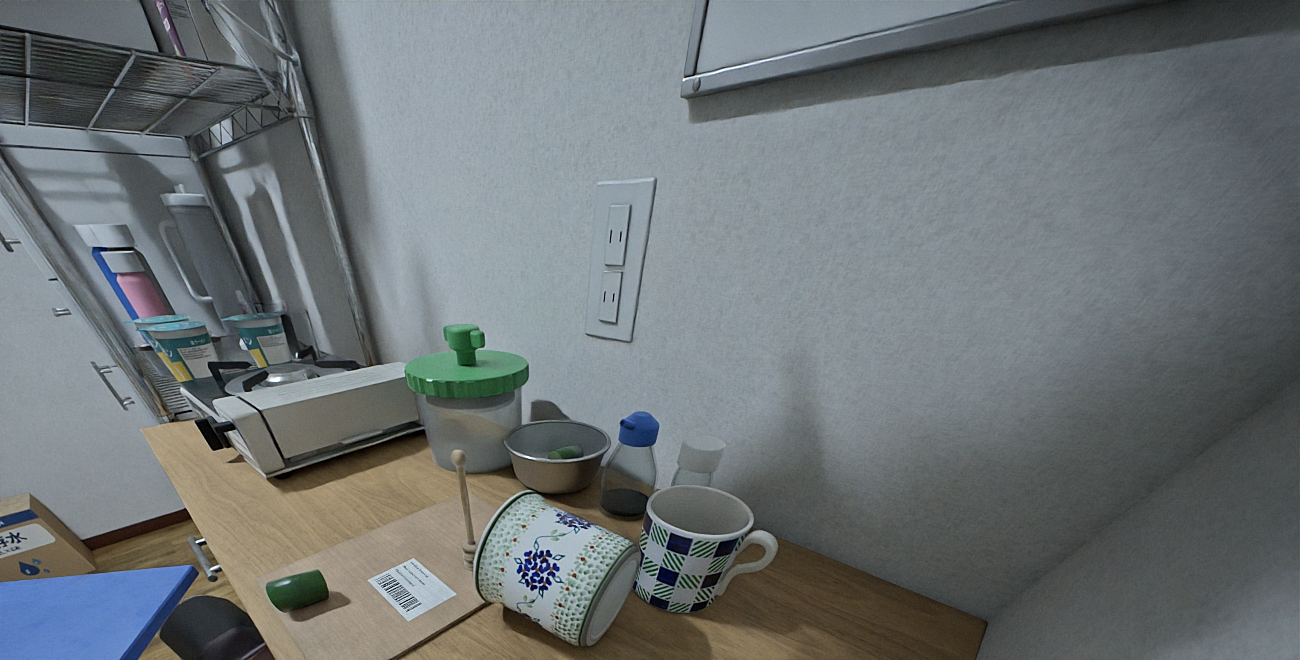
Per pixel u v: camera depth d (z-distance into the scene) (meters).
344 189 0.639
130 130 0.857
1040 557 0.283
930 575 0.335
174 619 1.231
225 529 0.421
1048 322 0.233
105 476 1.756
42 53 0.484
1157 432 0.225
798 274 0.300
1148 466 0.233
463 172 0.465
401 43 0.440
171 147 0.933
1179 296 0.201
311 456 0.515
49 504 1.686
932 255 0.251
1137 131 0.189
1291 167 0.170
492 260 0.498
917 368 0.280
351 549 0.386
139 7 0.483
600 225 0.382
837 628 0.311
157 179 0.943
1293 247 0.178
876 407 0.306
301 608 0.327
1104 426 0.237
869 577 0.356
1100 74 0.189
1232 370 0.201
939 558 0.325
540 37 0.343
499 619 0.321
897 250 0.260
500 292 0.515
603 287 0.408
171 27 0.598
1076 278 0.219
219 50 0.695
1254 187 0.177
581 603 0.239
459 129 0.441
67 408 1.579
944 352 0.267
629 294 0.395
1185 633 0.147
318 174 0.625
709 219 0.322
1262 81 0.167
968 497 0.294
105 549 1.861
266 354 0.749
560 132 0.369
